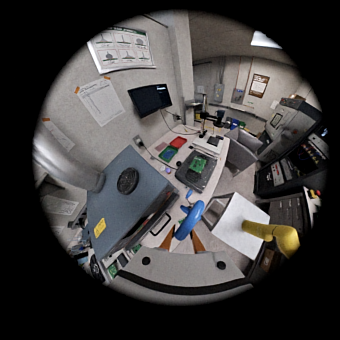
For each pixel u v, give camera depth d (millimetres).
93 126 205
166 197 223
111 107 249
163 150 583
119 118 332
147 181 182
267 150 863
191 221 75
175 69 379
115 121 318
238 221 262
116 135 368
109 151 360
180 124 935
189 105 694
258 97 931
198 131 748
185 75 450
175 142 668
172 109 709
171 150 599
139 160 240
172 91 557
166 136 768
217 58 747
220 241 496
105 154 338
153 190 163
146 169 209
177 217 282
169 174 460
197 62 1115
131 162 239
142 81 296
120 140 412
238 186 1006
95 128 221
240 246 142
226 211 333
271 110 852
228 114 2123
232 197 386
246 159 744
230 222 276
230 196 426
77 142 145
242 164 842
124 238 86
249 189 898
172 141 659
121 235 77
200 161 391
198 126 2581
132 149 296
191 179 362
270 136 773
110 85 165
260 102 985
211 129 2354
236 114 1893
